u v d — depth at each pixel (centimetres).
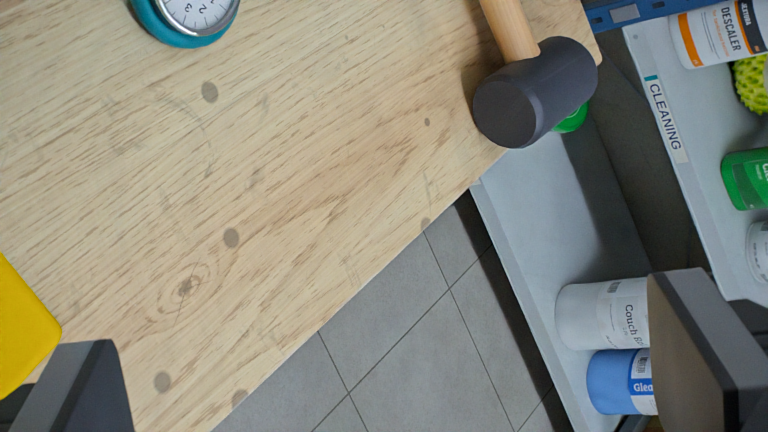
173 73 63.2
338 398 197.7
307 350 193.8
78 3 59.3
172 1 61.2
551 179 228.3
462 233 227.4
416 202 76.7
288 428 188.8
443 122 79.7
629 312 213.2
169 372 60.7
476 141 82.2
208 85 64.9
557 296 225.2
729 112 199.0
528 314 221.8
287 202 68.3
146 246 60.6
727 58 183.5
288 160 68.7
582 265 232.8
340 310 200.5
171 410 60.6
